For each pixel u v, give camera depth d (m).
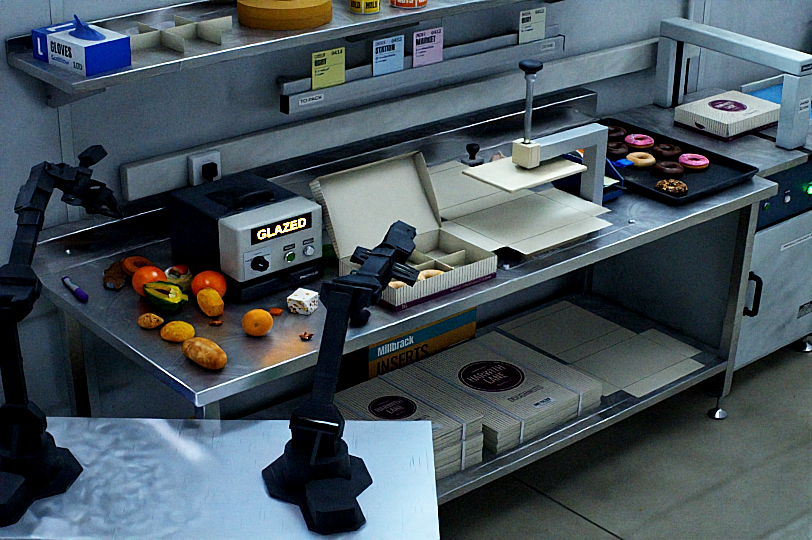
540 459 4.255
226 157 3.708
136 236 3.582
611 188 3.947
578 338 4.497
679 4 4.746
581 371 4.300
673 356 4.393
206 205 3.343
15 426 2.718
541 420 3.941
